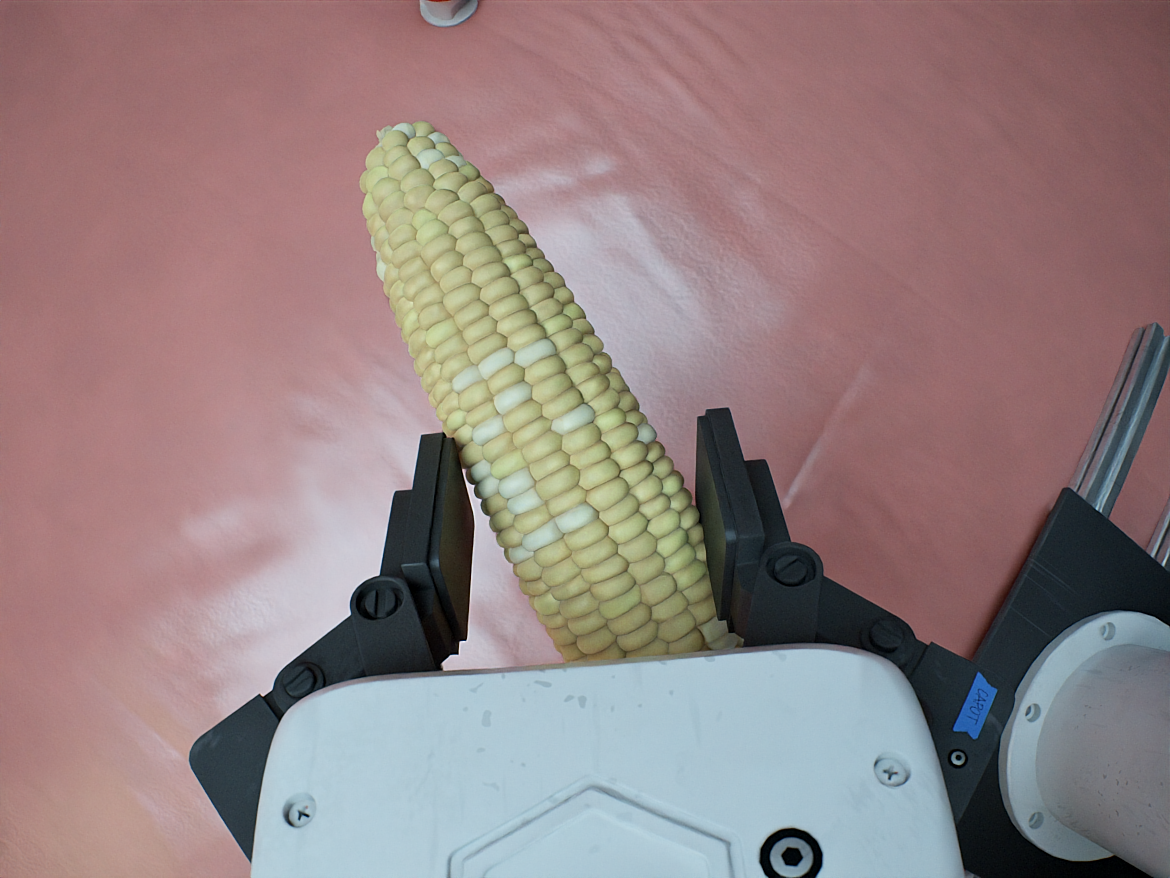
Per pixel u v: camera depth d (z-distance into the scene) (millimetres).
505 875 90
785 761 98
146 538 342
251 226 360
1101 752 257
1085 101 378
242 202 361
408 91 369
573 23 375
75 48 372
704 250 362
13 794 324
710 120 370
